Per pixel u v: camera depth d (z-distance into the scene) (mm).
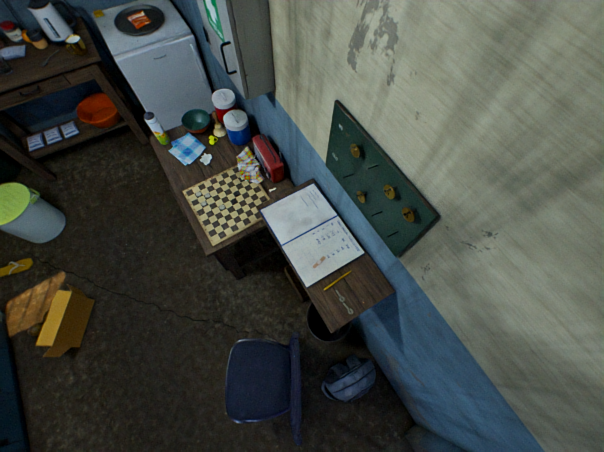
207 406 1812
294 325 2021
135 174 2508
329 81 824
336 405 1828
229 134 1667
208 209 1535
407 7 499
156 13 2056
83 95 2487
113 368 1888
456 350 916
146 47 1915
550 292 519
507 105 431
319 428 1777
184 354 1931
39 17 1766
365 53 643
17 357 1903
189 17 1969
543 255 497
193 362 1913
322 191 1282
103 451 1708
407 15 507
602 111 341
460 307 786
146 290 2100
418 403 1547
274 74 1151
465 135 518
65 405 1799
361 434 1768
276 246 2047
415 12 491
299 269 1120
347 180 989
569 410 613
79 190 2431
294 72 990
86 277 2130
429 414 1470
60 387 1838
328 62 784
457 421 1188
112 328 1989
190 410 1801
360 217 1075
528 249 517
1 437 1554
